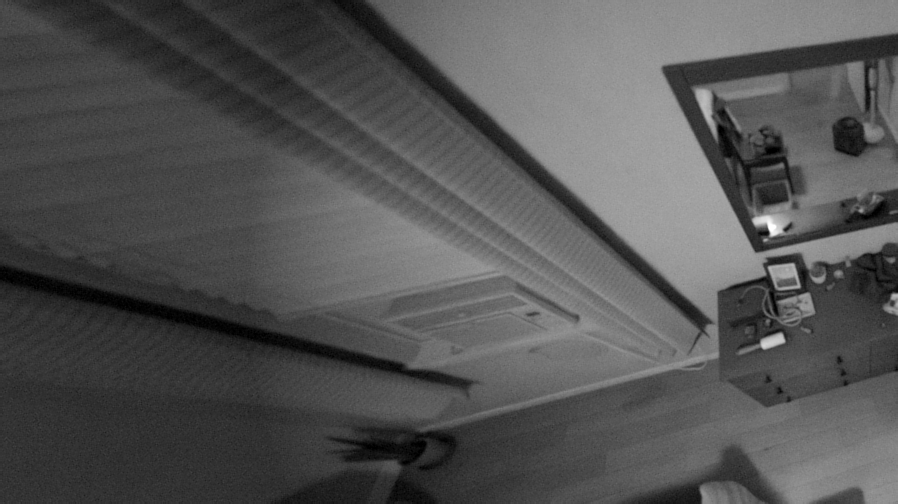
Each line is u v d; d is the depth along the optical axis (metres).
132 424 1.252
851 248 1.661
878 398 2.116
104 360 0.870
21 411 1.090
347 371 1.238
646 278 1.434
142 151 0.727
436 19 0.651
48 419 1.123
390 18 0.634
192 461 1.347
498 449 1.987
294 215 0.896
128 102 0.652
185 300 0.983
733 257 1.475
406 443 1.987
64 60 0.600
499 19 0.674
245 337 1.132
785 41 0.842
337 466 1.712
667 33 0.765
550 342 1.628
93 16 0.457
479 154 0.782
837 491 1.841
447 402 1.568
